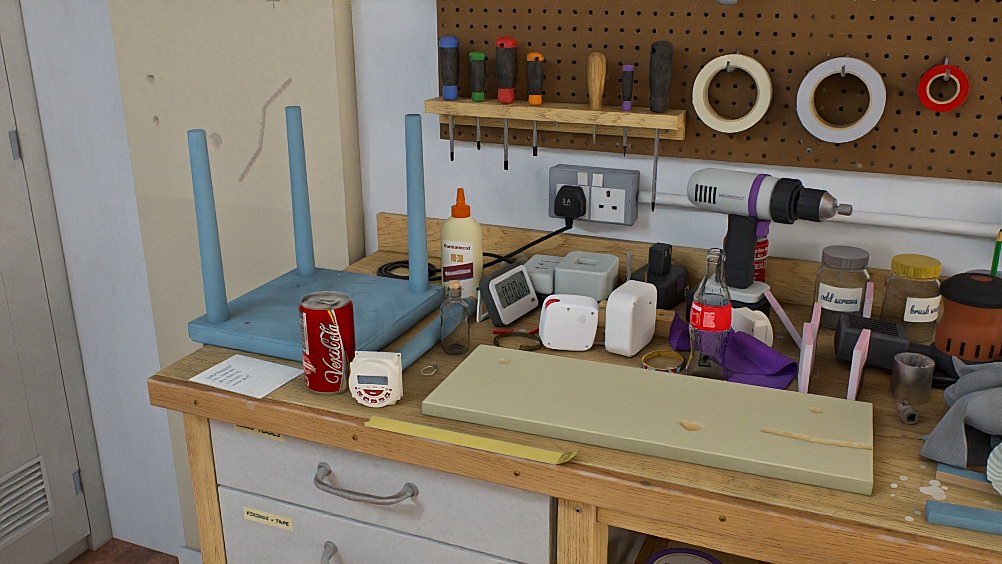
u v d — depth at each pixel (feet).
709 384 3.685
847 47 4.201
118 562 7.321
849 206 3.931
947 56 4.060
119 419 7.138
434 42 5.092
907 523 2.877
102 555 7.408
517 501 3.549
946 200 4.319
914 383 3.612
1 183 6.233
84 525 7.321
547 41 4.748
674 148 4.663
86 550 7.472
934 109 4.049
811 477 3.074
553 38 4.730
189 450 4.191
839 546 2.880
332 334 3.642
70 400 7.027
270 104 5.420
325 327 3.625
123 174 6.314
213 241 4.125
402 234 5.491
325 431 3.581
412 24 5.110
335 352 3.671
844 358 3.900
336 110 5.250
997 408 3.062
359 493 3.682
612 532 4.545
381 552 3.920
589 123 4.584
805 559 3.184
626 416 3.430
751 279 4.326
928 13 4.030
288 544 4.132
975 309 3.645
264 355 4.114
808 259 4.659
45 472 6.881
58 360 6.872
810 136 4.386
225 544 4.301
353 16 5.238
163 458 7.079
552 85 4.812
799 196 4.007
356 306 4.434
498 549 3.661
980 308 3.635
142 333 6.735
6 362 6.452
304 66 5.241
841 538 2.869
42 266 6.633
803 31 4.253
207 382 3.844
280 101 5.381
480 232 4.656
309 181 5.480
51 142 6.488
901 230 4.439
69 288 6.891
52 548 7.049
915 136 4.206
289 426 3.649
